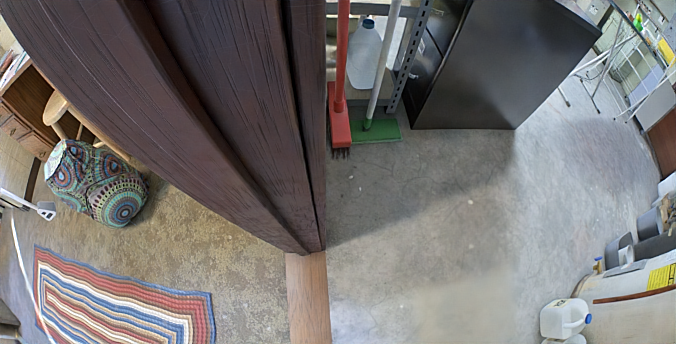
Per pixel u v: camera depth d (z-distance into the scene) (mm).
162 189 878
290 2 65
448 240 822
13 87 327
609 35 1309
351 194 889
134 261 751
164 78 66
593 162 983
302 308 721
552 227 829
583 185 917
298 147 141
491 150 979
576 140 1041
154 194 868
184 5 53
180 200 863
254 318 708
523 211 863
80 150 496
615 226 803
